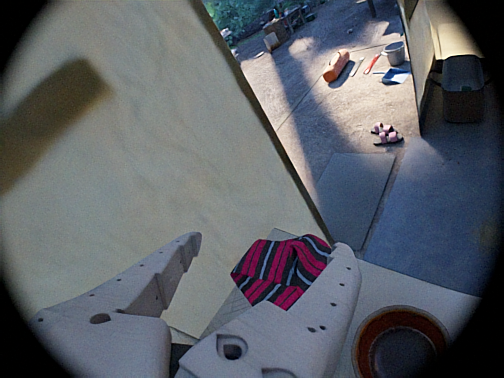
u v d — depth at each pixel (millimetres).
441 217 1021
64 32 236
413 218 1097
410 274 934
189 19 337
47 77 237
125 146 304
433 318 150
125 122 298
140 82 302
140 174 324
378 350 185
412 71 1171
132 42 287
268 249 343
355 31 3524
